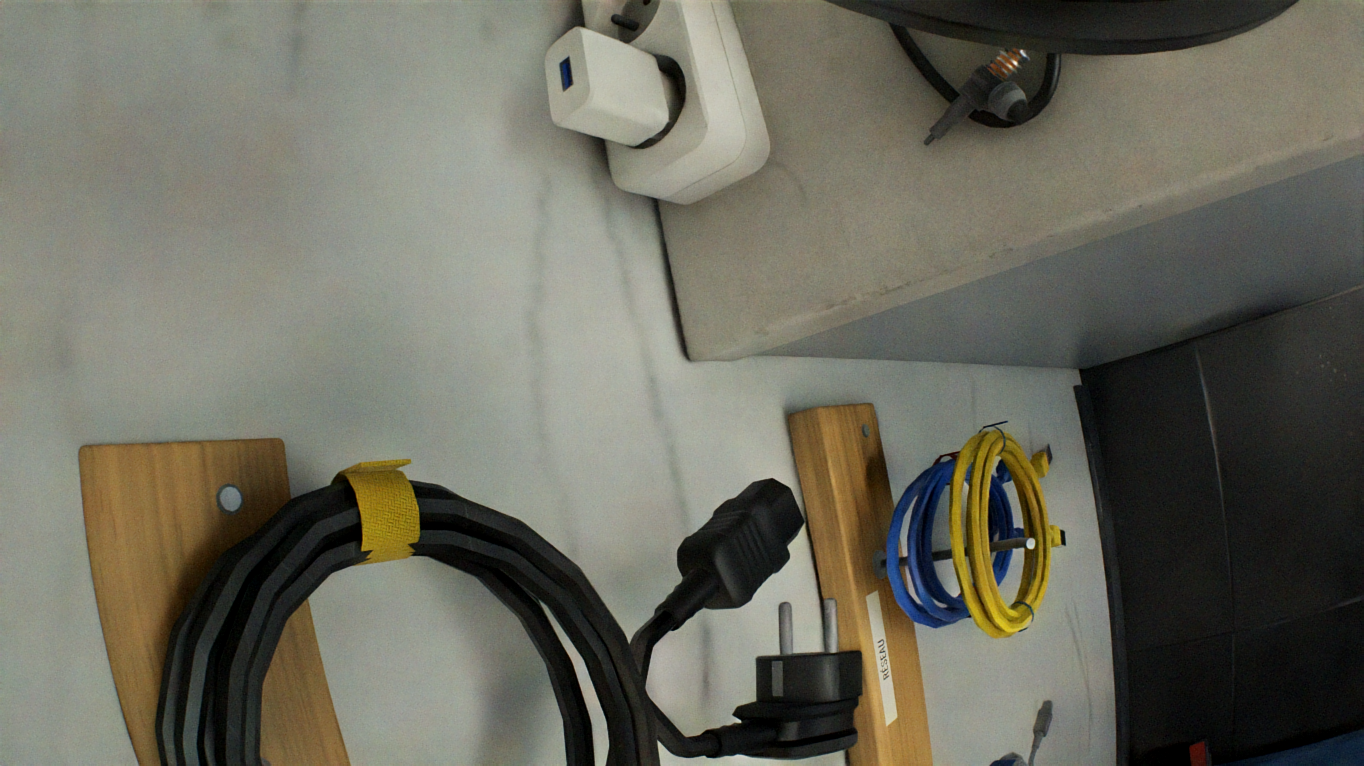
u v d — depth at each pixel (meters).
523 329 0.261
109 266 0.149
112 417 0.144
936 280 0.249
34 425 0.124
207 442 0.149
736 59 0.282
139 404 0.152
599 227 0.303
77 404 0.136
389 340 0.219
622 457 0.283
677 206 0.318
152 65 0.163
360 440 0.204
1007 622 0.321
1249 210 0.222
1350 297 0.687
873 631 0.346
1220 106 0.169
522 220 0.272
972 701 0.472
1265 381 0.794
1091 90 0.199
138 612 0.123
